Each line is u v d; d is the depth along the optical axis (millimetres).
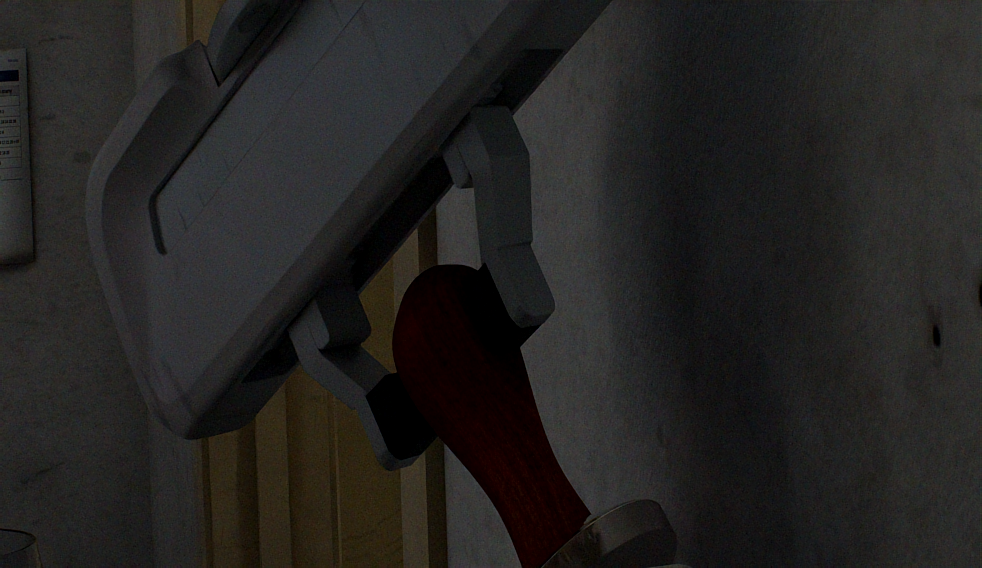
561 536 566
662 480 723
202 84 631
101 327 2656
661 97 707
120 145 643
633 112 737
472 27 574
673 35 693
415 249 1040
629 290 749
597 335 789
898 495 540
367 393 615
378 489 2762
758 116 623
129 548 2674
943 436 514
